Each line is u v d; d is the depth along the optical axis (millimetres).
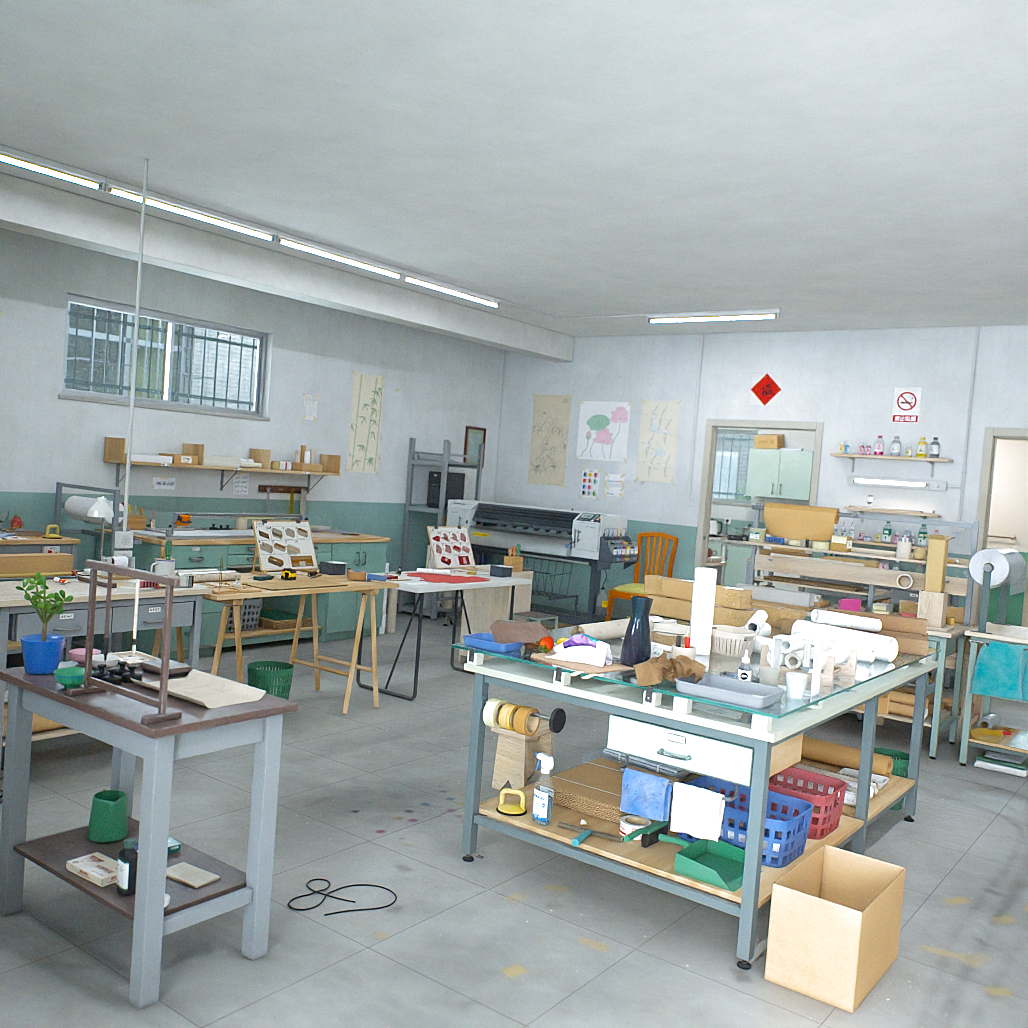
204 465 7466
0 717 3981
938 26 2991
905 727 6447
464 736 5424
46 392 6699
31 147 4961
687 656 3392
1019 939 3389
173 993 2656
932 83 3400
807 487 11521
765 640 3989
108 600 2779
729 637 3895
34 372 6621
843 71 3358
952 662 6209
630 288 7418
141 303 7209
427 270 7320
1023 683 5391
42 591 3049
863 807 3911
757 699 3000
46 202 5691
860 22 3003
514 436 10652
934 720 5690
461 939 3084
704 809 3081
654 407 9621
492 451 10713
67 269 6742
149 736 2503
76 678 2814
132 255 6257
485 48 3391
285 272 7121
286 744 5020
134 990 2583
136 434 7268
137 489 7313
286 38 3433
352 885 3406
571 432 10206
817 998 2878
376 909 3246
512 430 10669
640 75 3518
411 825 4025
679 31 3154
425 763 4878
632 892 3534
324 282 7425
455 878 3538
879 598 6591
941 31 3021
